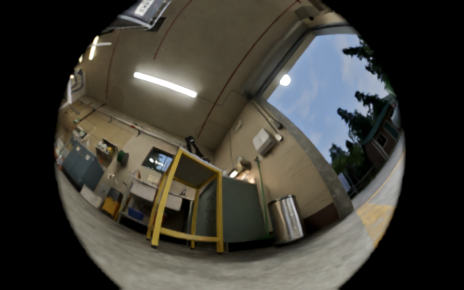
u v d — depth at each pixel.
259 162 1.598
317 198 0.647
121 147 1.948
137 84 2.140
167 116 3.102
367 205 0.127
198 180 1.176
